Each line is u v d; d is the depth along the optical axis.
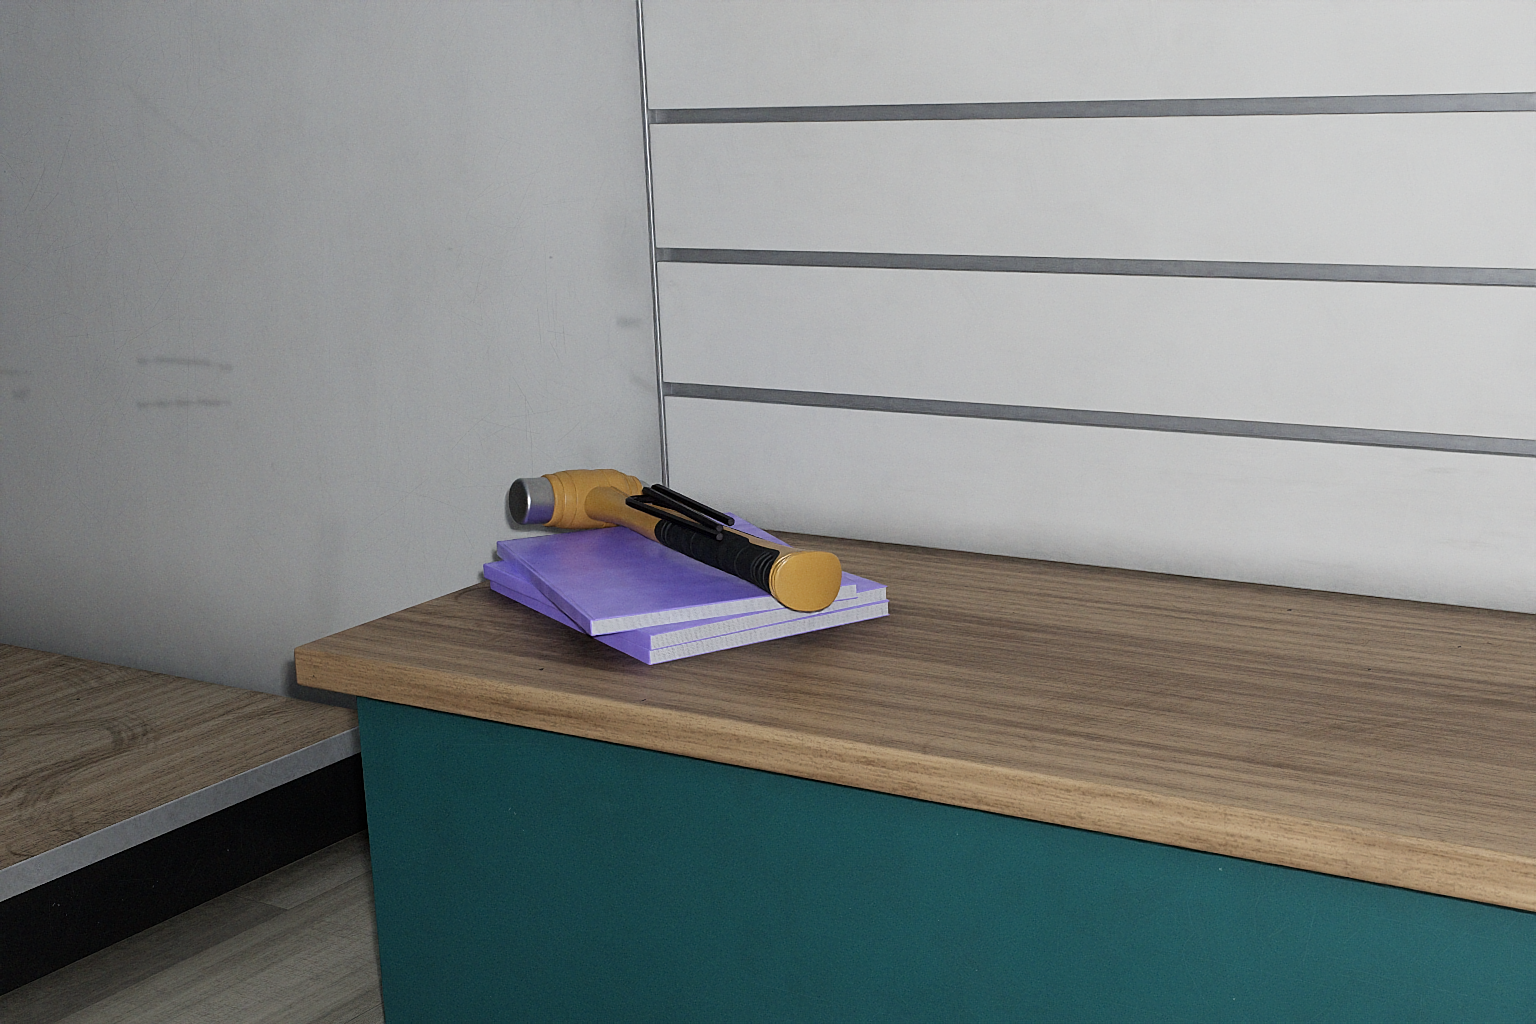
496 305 1.734
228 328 1.914
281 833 1.806
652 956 1.294
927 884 1.171
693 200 1.582
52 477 2.095
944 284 1.480
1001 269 1.465
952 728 1.145
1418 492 1.326
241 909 1.728
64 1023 1.540
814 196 1.524
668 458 1.645
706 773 1.241
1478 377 1.291
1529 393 1.277
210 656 2.020
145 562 2.044
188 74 1.875
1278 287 1.349
